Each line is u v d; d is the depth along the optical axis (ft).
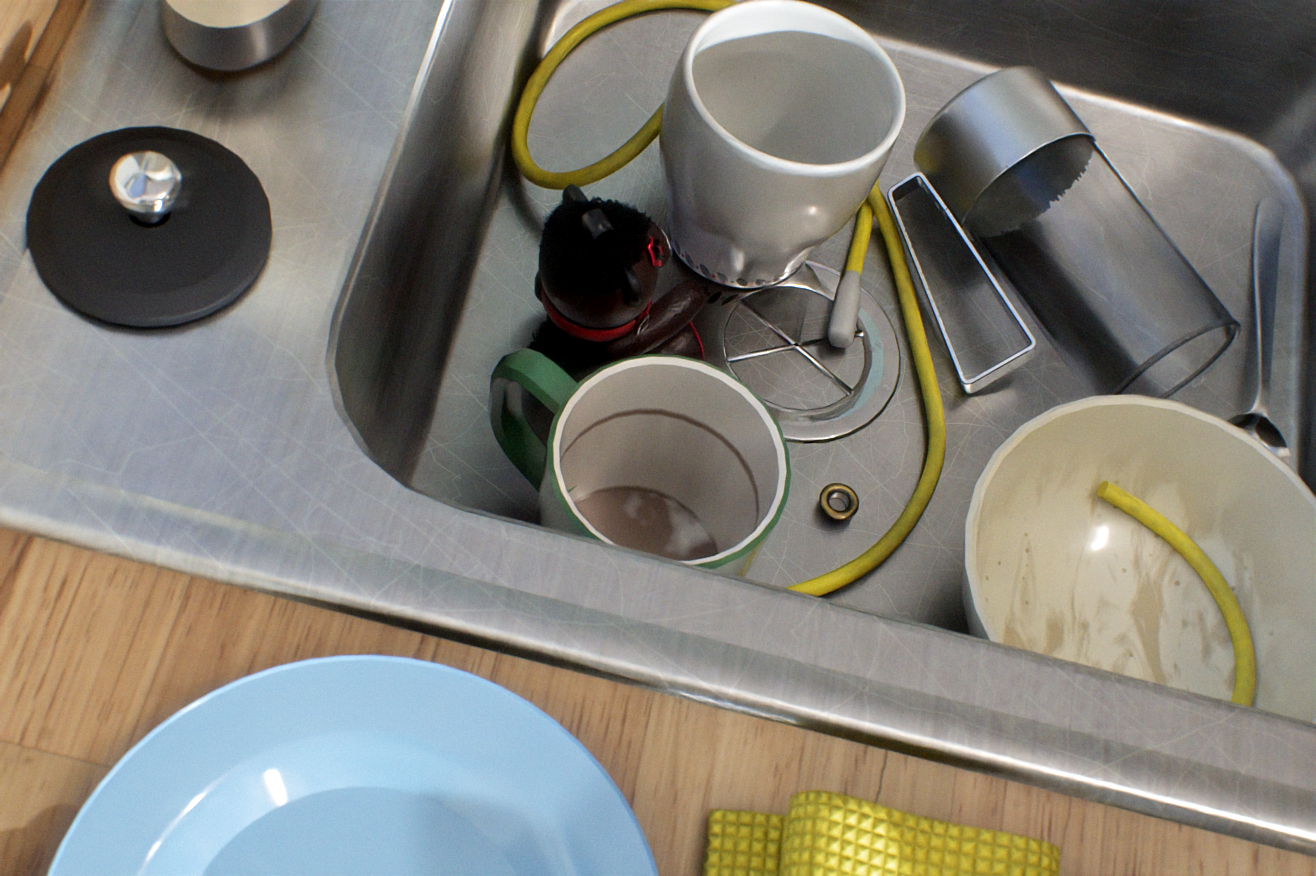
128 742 1.493
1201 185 2.715
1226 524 2.329
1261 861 1.616
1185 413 2.264
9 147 1.749
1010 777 1.610
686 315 2.239
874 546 2.300
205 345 1.673
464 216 2.320
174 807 1.424
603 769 1.489
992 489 2.201
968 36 2.714
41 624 1.528
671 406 2.106
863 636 1.646
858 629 1.648
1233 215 2.697
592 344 2.229
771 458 2.022
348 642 1.567
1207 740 1.655
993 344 2.508
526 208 2.483
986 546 2.266
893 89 2.276
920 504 2.337
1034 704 1.643
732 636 1.624
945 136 2.463
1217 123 2.761
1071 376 2.505
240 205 1.725
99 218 1.687
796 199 2.222
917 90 2.708
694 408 2.098
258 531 1.591
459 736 1.491
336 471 1.635
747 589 1.649
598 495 2.267
